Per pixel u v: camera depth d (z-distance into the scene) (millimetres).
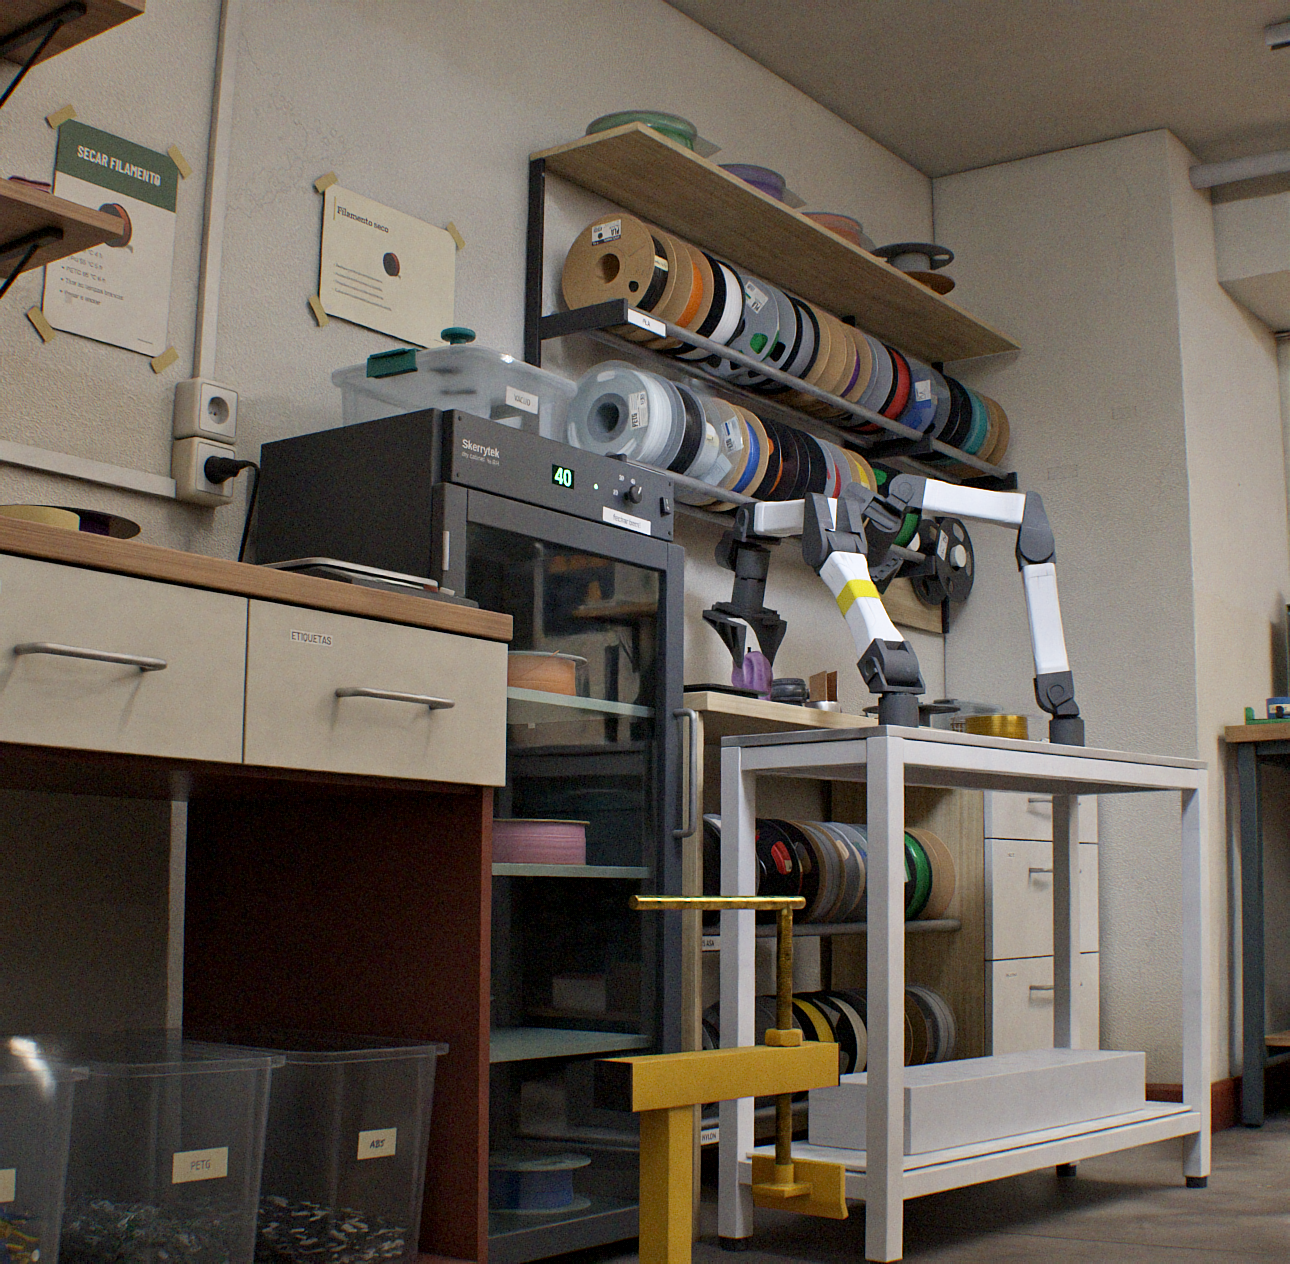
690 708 2816
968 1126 2694
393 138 2907
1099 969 3986
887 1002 2481
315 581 1872
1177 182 4154
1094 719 4073
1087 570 4129
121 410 2422
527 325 3131
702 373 3435
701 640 3502
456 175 3028
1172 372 4060
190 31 2565
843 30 3711
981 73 3896
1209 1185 3122
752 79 3840
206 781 1920
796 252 3634
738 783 2716
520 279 3145
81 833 2313
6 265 2225
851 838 3300
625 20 3471
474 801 2098
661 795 2705
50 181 2347
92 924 2313
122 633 1670
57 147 2359
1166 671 3985
